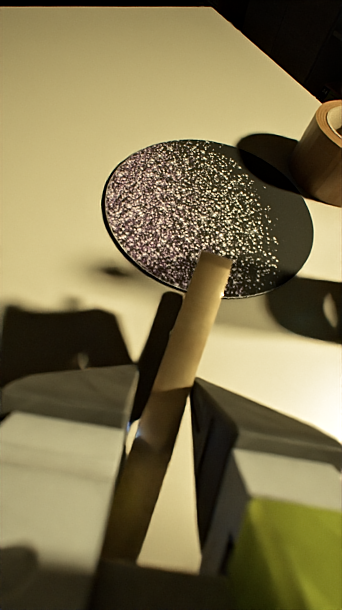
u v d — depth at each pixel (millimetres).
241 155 268
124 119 276
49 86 286
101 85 300
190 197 231
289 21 1601
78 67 312
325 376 175
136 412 150
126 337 170
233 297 190
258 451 52
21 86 280
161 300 185
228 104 316
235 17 2107
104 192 225
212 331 179
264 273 203
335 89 1592
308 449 52
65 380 62
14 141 240
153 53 352
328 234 236
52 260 188
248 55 386
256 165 264
